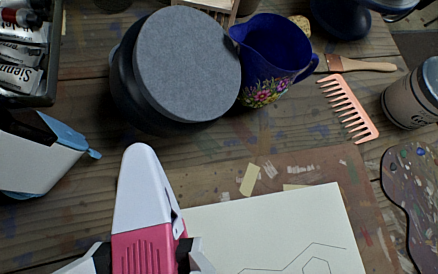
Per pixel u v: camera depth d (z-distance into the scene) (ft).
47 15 1.180
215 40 0.893
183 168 1.101
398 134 1.481
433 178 1.408
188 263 0.459
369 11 1.745
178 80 0.804
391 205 1.307
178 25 0.812
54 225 0.949
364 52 1.653
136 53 0.733
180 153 1.150
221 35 0.909
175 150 1.150
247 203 1.108
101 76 1.193
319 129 1.366
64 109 1.101
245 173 1.156
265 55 1.255
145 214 0.488
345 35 1.620
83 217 0.979
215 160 1.176
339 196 1.219
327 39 1.616
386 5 1.312
